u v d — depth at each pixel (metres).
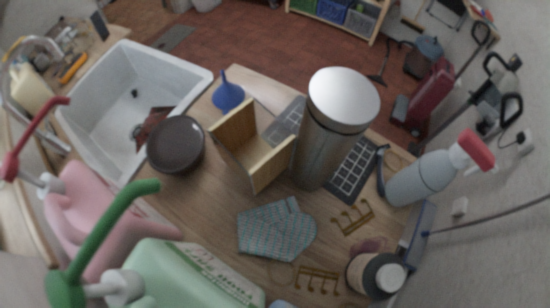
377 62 1.936
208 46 1.978
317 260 0.417
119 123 0.813
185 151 0.441
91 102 0.730
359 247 0.426
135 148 0.766
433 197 1.111
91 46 0.729
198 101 0.569
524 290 0.216
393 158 0.509
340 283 0.396
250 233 0.422
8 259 0.110
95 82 0.701
